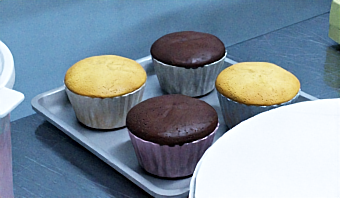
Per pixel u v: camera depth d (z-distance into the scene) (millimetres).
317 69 637
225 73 527
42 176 482
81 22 678
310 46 685
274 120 397
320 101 418
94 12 684
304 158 361
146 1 722
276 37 706
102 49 708
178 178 477
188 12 767
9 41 634
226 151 368
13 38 636
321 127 390
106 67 530
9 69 378
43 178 480
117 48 720
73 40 680
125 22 714
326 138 379
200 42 575
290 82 517
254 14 839
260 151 368
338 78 620
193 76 565
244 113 506
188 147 456
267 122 395
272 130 387
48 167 492
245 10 826
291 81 519
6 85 365
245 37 844
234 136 382
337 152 366
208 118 466
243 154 365
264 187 338
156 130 453
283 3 867
